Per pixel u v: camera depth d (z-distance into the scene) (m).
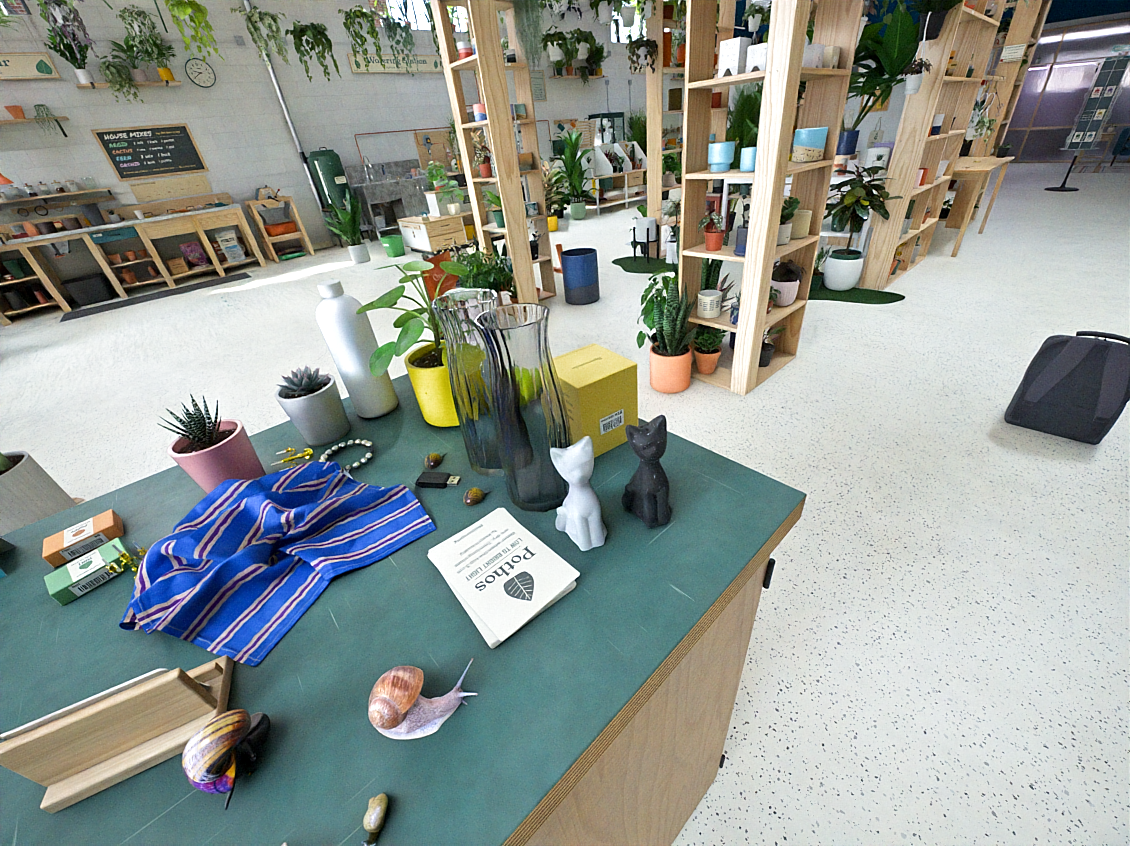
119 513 0.518
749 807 0.917
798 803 0.914
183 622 0.353
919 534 1.467
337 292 0.569
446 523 0.457
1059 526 1.438
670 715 0.451
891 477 1.706
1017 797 0.884
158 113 5.851
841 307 3.237
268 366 3.254
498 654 0.334
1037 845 0.821
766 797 0.928
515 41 3.119
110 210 5.852
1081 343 1.615
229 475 0.497
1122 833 0.820
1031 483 1.611
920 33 2.572
